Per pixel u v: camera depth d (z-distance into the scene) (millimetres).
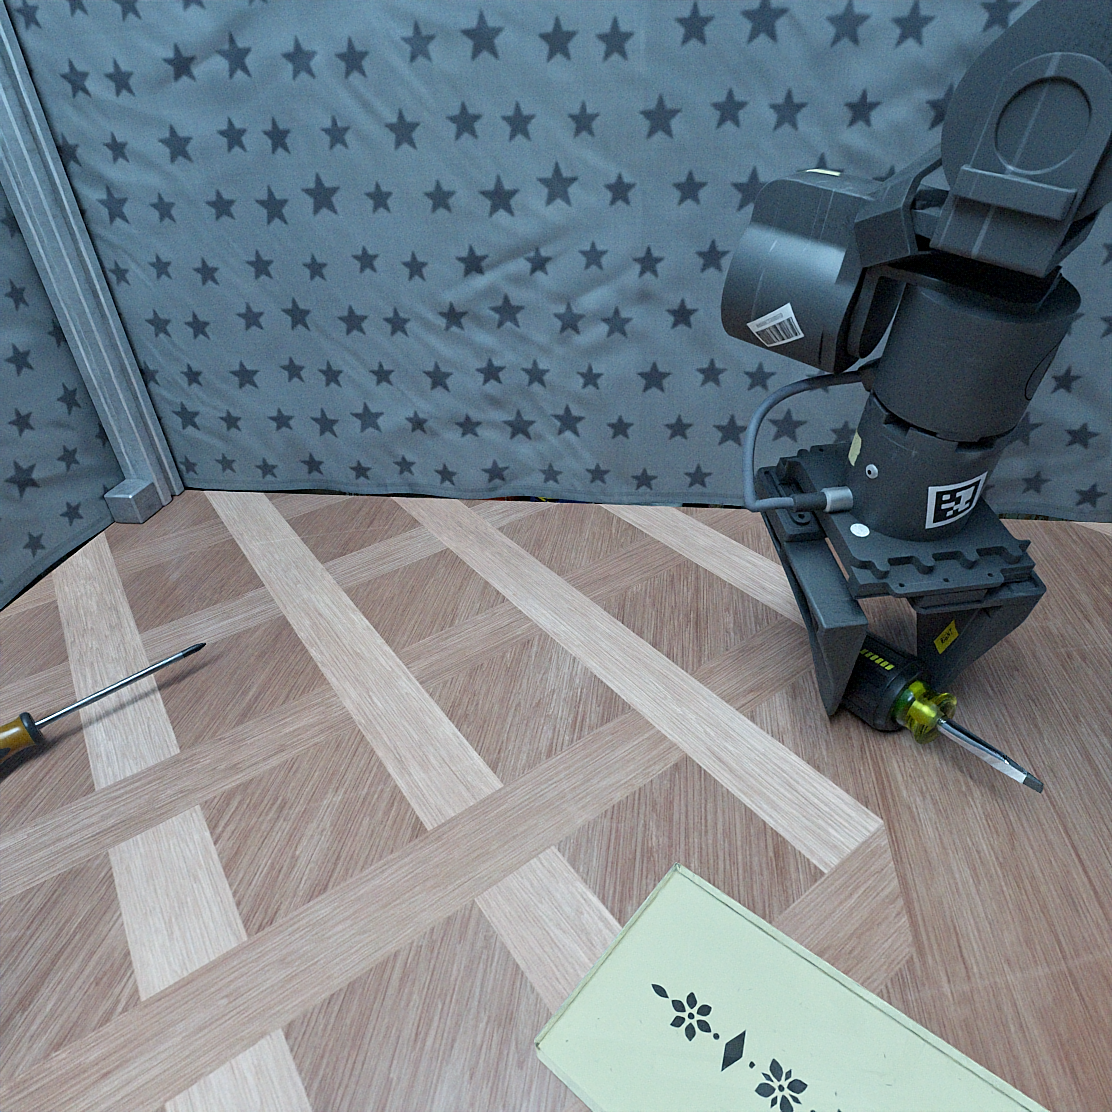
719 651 421
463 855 317
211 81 451
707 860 309
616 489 568
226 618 471
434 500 593
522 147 446
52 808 347
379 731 381
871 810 325
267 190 484
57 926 296
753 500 313
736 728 371
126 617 477
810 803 330
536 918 291
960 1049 243
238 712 397
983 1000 255
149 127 468
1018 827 314
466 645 437
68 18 438
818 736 364
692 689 396
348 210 481
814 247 269
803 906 289
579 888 301
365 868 313
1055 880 292
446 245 480
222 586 503
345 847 323
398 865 314
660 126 424
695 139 426
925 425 267
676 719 378
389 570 509
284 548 541
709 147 428
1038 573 470
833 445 360
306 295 520
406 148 452
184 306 537
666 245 461
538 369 527
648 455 549
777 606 454
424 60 421
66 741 384
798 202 267
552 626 448
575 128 432
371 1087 242
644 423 534
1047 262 206
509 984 269
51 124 480
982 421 258
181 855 322
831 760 350
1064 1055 239
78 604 492
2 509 495
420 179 460
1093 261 431
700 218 451
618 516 557
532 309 503
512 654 428
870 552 301
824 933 280
